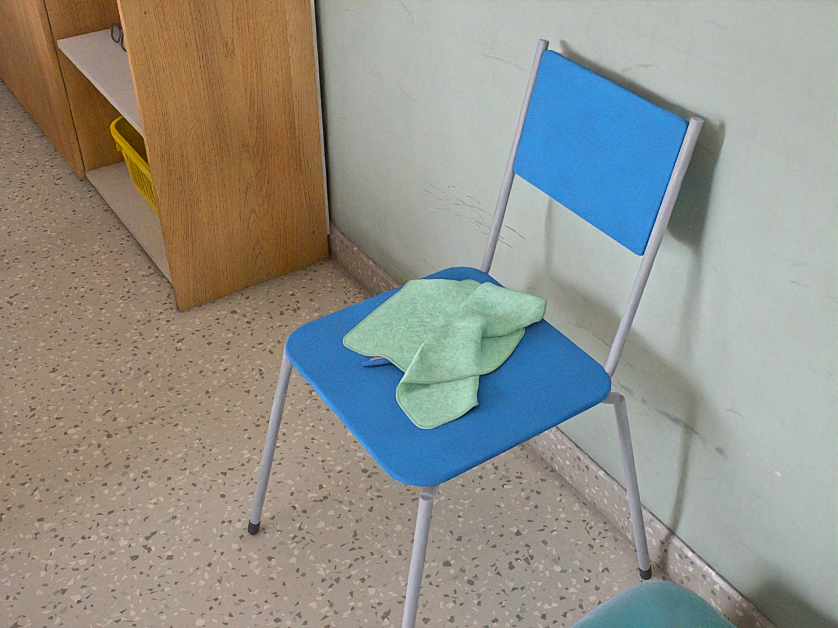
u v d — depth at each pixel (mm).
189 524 1753
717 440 1454
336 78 2090
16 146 2866
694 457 1513
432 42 1728
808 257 1193
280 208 2249
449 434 1302
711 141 1259
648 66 1307
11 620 1595
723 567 1548
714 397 1426
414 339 1453
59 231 2508
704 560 1583
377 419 1324
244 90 2038
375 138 2035
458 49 1668
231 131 2071
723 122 1232
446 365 1398
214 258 2217
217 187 2123
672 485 1586
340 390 1369
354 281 2339
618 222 1343
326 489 1819
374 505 1789
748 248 1270
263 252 2288
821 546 1347
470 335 1419
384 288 2226
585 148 1373
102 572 1670
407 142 1927
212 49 1949
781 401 1315
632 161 1307
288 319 2223
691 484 1543
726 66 1197
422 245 2024
